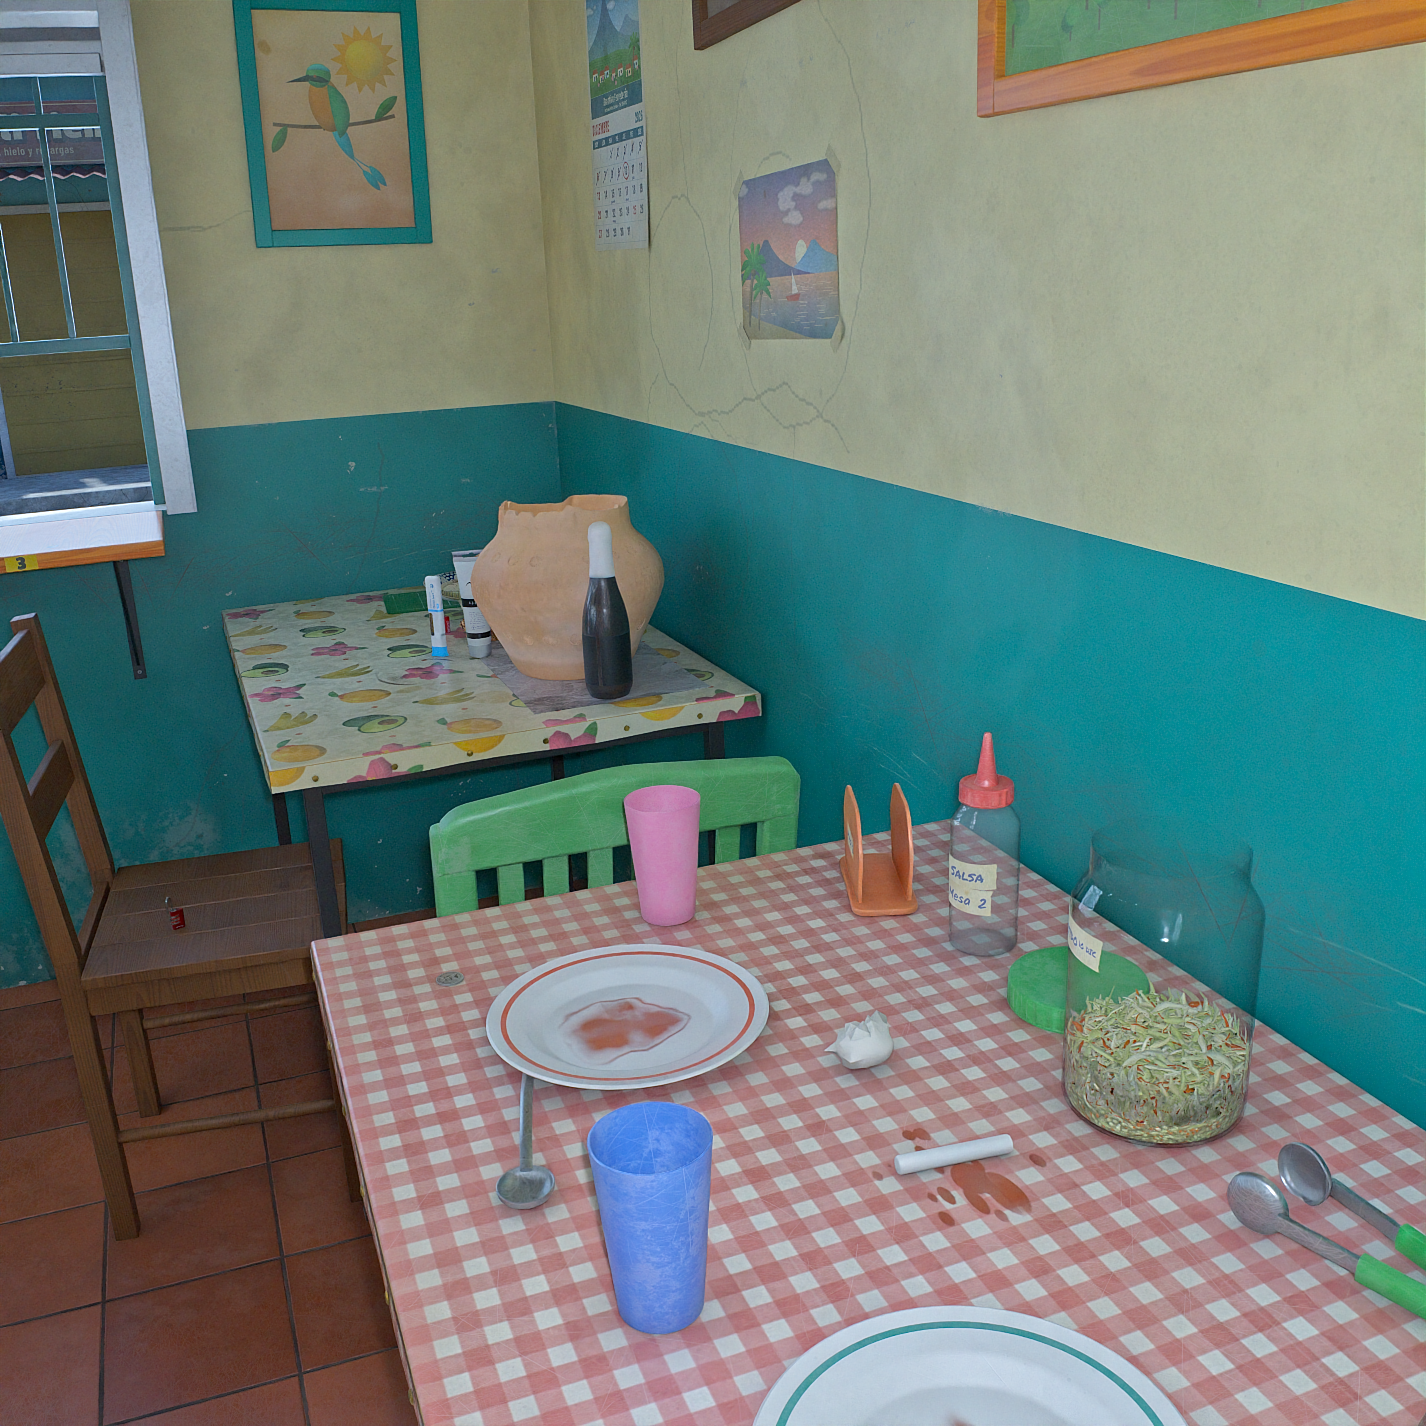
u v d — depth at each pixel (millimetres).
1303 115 943
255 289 2624
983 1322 768
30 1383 1749
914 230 1454
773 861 1440
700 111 1943
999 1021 1116
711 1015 1135
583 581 2016
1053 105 1193
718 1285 833
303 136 2578
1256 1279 815
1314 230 951
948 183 1378
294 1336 1827
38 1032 2625
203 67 2485
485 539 2927
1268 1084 1011
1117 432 1191
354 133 2610
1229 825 1131
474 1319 812
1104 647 1256
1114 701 1254
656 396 2297
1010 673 1411
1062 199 1211
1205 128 1034
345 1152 2072
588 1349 785
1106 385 1195
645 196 2195
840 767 1833
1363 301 921
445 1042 1118
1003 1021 1115
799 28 1624
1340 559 977
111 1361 1787
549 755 1972
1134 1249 847
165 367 2525
